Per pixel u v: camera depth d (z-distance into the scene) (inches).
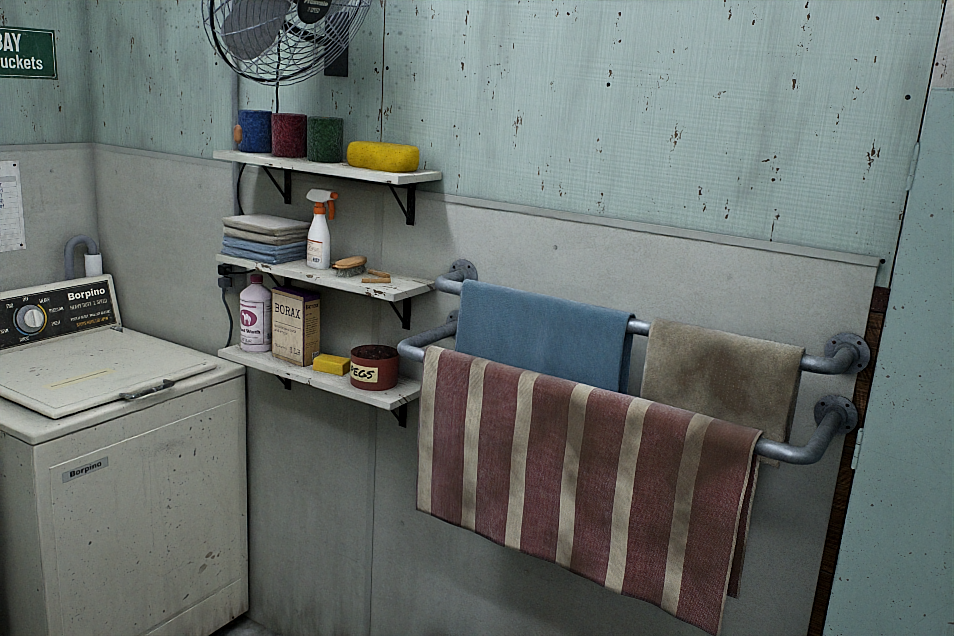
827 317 65.00
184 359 99.50
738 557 62.45
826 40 61.50
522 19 74.12
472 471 72.50
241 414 102.50
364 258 85.90
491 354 75.50
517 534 71.05
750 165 66.11
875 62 60.09
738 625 74.07
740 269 67.88
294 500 102.40
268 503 105.13
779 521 70.23
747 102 65.31
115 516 89.36
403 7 80.50
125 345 103.09
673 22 67.15
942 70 58.01
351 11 77.61
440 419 73.17
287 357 91.11
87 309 109.23
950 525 45.79
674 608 64.14
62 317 106.35
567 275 76.39
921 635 47.74
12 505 84.24
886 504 47.37
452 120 80.03
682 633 77.23
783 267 66.04
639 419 62.68
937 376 44.70
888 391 46.15
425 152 82.40
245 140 87.38
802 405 67.34
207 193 100.04
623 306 74.02
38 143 104.19
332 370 88.25
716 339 64.29
